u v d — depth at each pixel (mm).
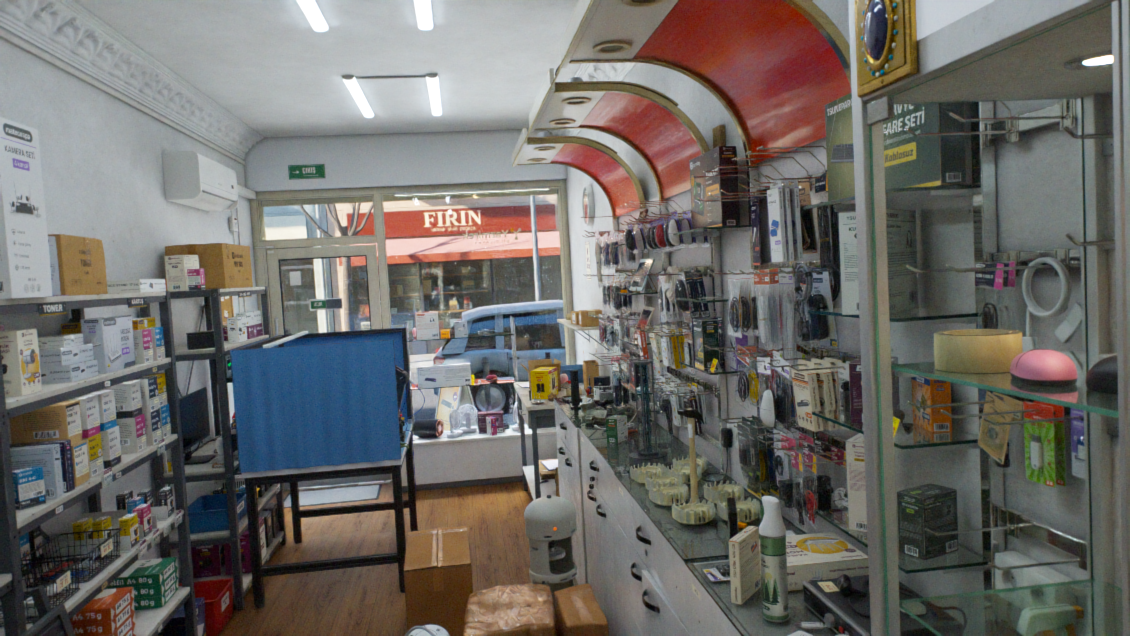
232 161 6503
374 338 5734
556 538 4033
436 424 6928
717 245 3086
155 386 3508
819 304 1973
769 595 1794
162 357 3625
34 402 2497
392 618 4314
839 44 1895
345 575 4988
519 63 4906
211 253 4757
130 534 3181
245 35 4077
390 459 4604
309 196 7032
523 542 5414
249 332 5178
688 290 3161
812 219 2169
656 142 3533
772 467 2564
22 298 2462
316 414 4530
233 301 6276
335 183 6959
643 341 3771
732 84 2520
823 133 2140
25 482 2509
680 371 3686
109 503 3921
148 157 4706
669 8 2100
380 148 6995
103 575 2896
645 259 4094
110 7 3582
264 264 7009
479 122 6714
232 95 5317
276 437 4502
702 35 2302
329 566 4603
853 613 1691
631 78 4482
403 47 4435
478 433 7082
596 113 3466
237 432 4511
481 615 3408
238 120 6071
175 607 3548
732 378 3046
